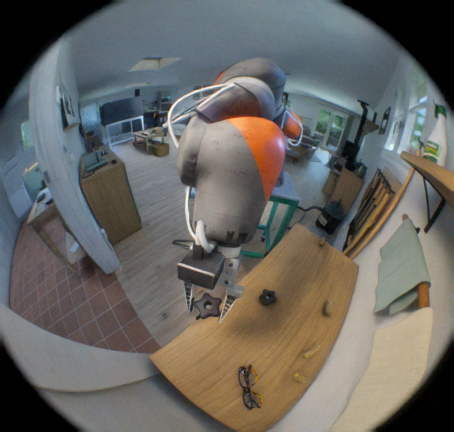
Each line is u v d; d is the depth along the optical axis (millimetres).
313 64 1471
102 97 4502
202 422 159
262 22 582
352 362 191
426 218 178
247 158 173
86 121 2802
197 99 4122
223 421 162
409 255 168
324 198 2457
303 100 5442
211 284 151
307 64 1579
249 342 345
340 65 1026
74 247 1037
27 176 1022
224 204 190
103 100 4676
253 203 196
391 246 269
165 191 2128
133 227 1481
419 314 67
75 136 1155
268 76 290
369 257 511
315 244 625
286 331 367
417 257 136
